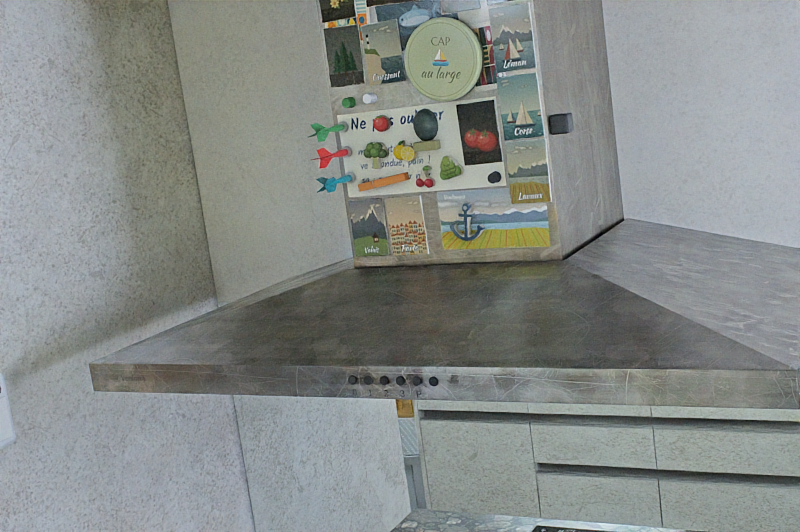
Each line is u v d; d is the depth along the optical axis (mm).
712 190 1516
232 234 1917
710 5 1466
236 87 1847
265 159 1851
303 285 1472
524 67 1307
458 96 1333
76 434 1644
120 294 1740
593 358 1128
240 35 1822
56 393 1612
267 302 1457
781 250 1458
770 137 1466
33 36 1601
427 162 1397
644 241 1451
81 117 1681
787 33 1428
